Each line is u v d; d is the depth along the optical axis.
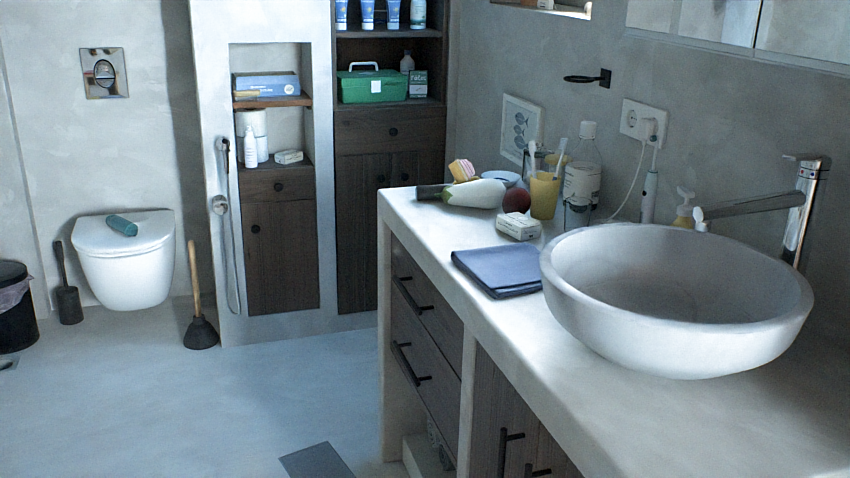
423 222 1.654
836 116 1.126
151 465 2.124
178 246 3.093
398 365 2.045
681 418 0.966
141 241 2.578
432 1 2.691
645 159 1.616
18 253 2.827
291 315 2.807
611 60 1.707
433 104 2.700
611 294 1.243
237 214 2.593
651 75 1.566
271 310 2.773
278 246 2.689
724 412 0.981
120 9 2.699
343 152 2.631
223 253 2.584
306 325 2.844
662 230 1.258
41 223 2.880
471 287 1.334
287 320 2.809
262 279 2.715
